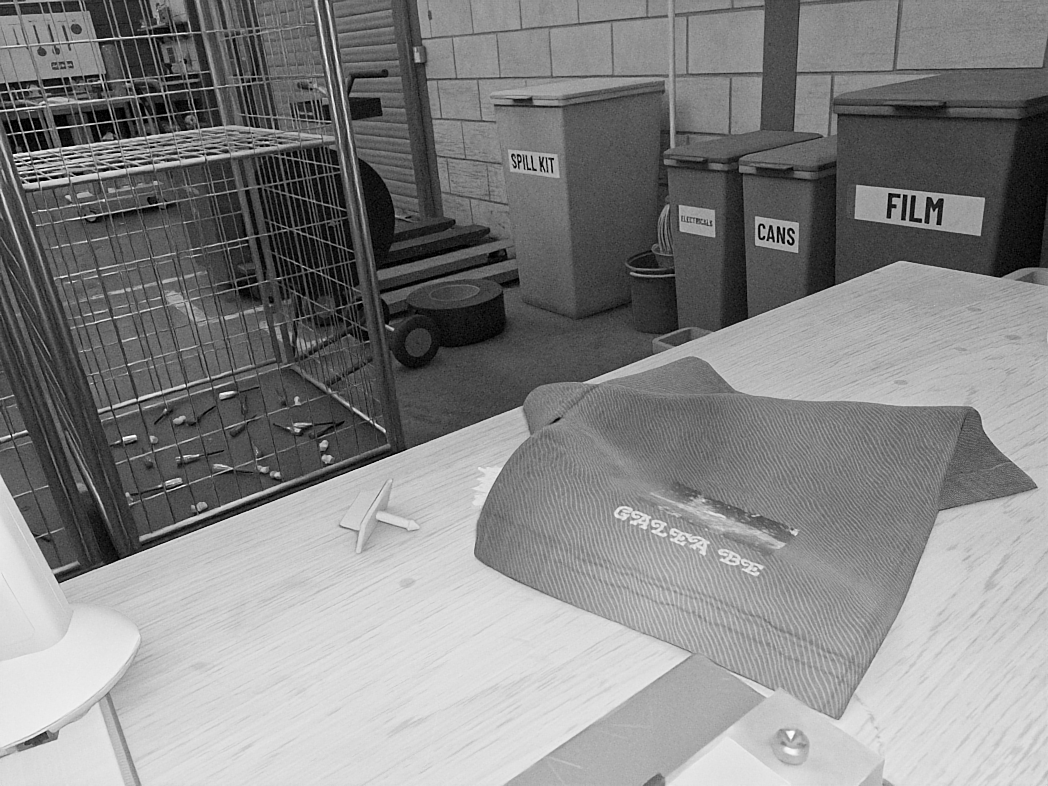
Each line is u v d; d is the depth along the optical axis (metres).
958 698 0.283
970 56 2.403
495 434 0.499
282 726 0.297
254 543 0.410
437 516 0.419
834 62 2.756
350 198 1.812
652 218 3.467
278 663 0.328
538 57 4.007
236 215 3.880
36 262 1.496
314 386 2.517
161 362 3.355
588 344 3.127
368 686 0.312
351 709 0.302
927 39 2.487
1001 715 0.275
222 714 0.305
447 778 0.270
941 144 1.926
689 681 0.216
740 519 0.374
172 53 9.136
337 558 0.392
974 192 1.902
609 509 0.356
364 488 0.452
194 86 8.547
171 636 0.349
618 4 3.471
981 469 0.411
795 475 0.407
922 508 0.381
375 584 0.371
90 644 0.309
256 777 0.277
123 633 0.321
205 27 2.260
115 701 0.316
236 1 3.651
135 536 1.746
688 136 3.384
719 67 3.146
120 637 0.318
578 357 3.014
